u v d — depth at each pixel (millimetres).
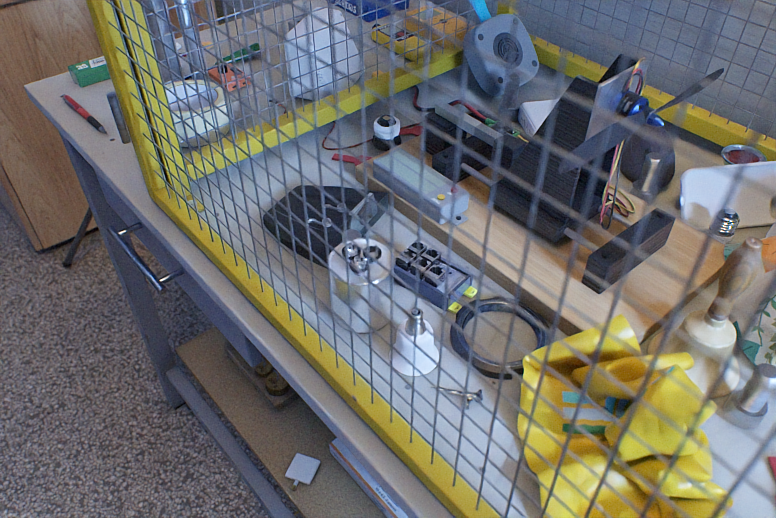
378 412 571
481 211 779
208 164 824
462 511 508
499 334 671
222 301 707
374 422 568
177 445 1534
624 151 859
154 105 735
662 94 929
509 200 743
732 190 225
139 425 1573
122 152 903
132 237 2056
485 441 583
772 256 692
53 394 1637
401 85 978
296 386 637
